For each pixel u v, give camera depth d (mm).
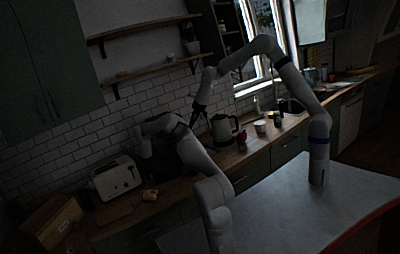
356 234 1295
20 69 872
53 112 997
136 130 1141
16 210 1106
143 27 1283
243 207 844
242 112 1957
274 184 905
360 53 2304
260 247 621
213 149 1459
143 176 1419
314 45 2307
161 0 1406
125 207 1110
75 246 897
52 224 922
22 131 943
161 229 1120
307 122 1527
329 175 799
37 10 838
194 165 676
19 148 1230
